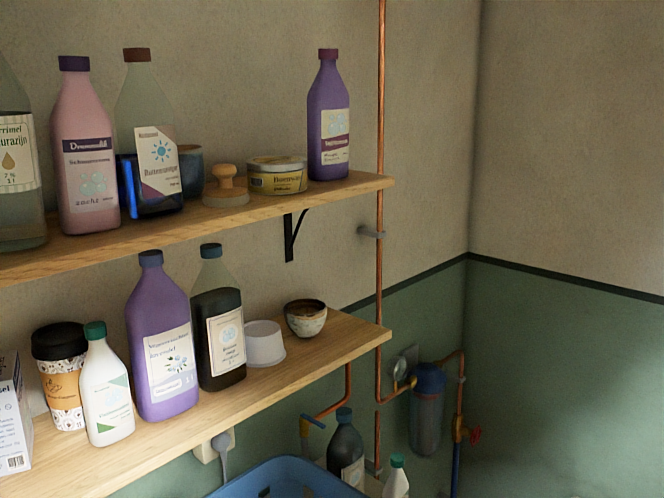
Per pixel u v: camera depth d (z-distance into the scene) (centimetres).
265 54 113.8
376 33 136.1
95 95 73.8
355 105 135.9
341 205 139.4
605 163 153.9
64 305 94.3
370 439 169.9
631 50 143.4
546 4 154.7
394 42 141.6
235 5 106.5
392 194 153.5
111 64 92.0
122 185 87.4
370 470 163.9
